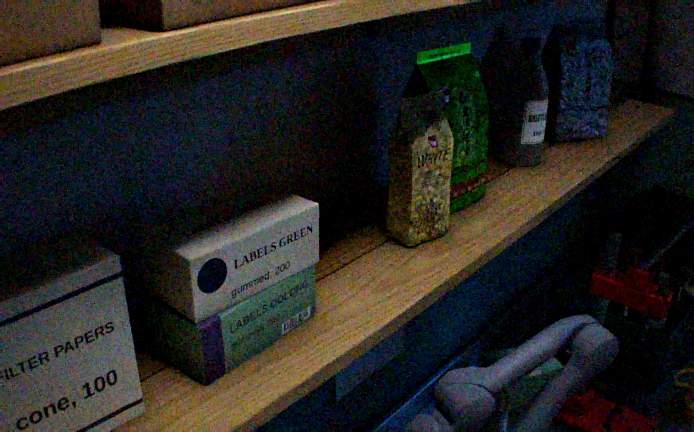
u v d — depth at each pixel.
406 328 1.359
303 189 1.000
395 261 0.927
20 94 0.390
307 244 0.754
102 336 0.590
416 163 0.907
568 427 1.432
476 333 1.639
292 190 0.982
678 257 1.891
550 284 1.905
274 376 0.710
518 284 1.758
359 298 0.846
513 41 1.364
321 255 0.939
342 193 1.074
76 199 0.716
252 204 0.745
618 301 1.308
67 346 0.565
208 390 0.687
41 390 0.557
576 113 1.337
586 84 1.321
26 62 0.398
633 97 2.107
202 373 0.686
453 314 1.506
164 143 0.786
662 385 1.546
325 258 0.932
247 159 0.897
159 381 0.697
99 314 0.581
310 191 1.013
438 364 1.525
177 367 0.716
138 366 0.717
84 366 0.584
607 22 1.742
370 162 1.106
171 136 0.791
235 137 0.869
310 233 0.753
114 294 0.587
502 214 1.059
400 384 1.413
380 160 1.126
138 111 0.745
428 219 0.957
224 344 0.695
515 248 1.671
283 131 0.933
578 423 1.422
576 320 1.015
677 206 1.926
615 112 1.562
